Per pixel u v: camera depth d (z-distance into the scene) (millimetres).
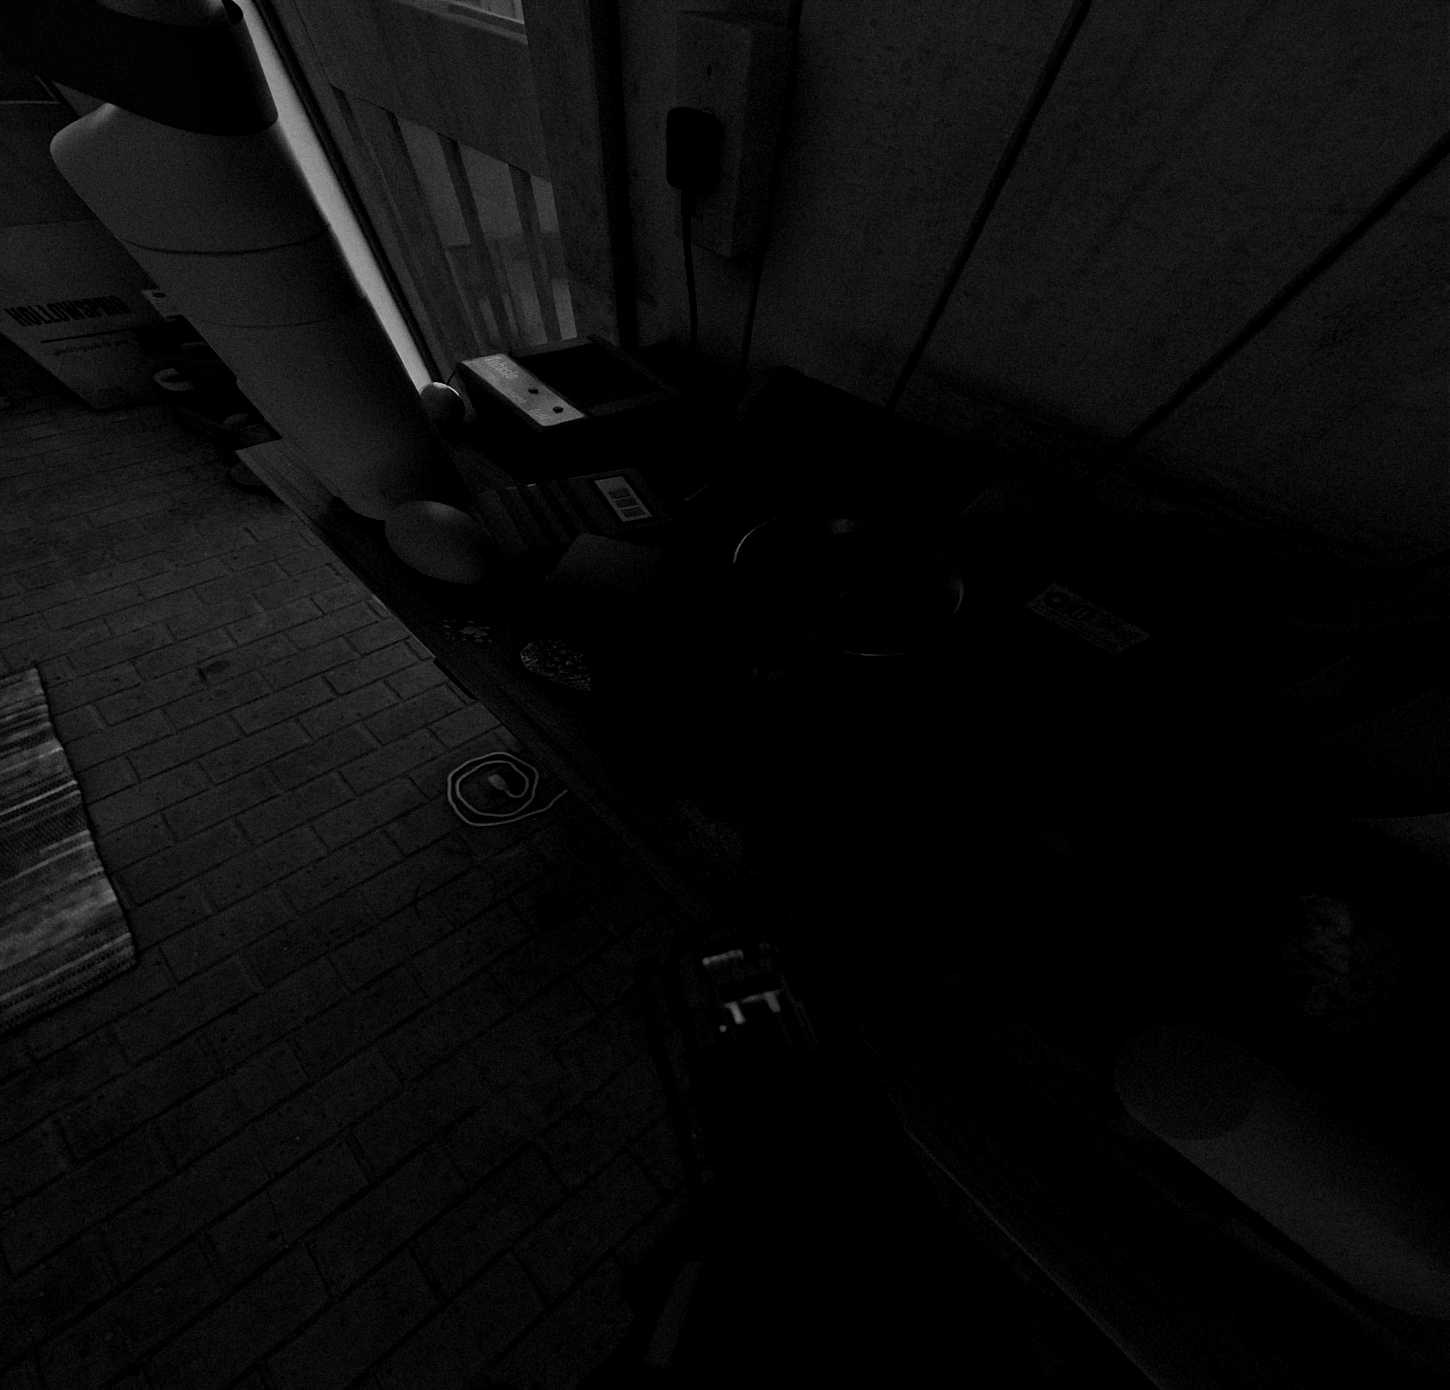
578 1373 655
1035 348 318
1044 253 285
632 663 137
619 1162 764
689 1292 92
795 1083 108
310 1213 713
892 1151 92
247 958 868
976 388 358
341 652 1201
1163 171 238
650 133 393
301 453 336
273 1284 677
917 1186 91
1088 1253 190
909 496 292
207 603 1250
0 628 1173
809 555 230
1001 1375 85
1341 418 252
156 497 1427
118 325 1471
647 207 439
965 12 245
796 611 253
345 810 1010
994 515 270
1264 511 297
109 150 181
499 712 292
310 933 894
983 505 271
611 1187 749
